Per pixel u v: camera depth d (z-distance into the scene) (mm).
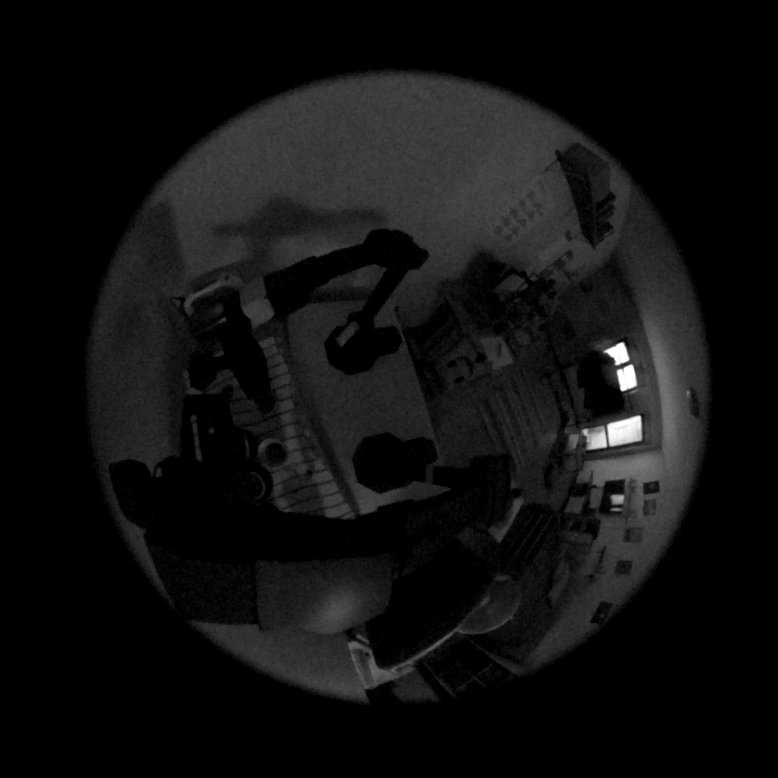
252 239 327
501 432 1917
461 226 636
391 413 652
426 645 160
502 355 1090
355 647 241
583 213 390
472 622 343
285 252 453
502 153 217
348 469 540
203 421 90
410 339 1706
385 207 447
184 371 295
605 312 2035
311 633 188
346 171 264
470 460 1643
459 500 134
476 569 379
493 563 417
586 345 2726
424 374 1662
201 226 165
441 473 344
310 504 369
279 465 332
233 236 272
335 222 437
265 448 342
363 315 494
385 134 167
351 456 556
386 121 123
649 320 895
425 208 494
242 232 282
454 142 202
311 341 608
